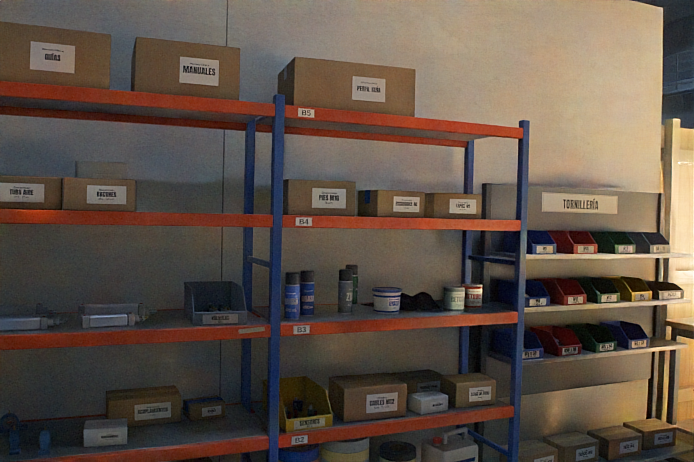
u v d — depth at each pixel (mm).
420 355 3456
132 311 2474
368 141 3289
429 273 3461
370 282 3321
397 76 2696
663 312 4127
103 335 2222
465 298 3044
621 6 3970
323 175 3196
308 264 3180
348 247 3264
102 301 2796
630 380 3907
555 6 3754
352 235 3271
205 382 2992
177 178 2910
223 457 3037
